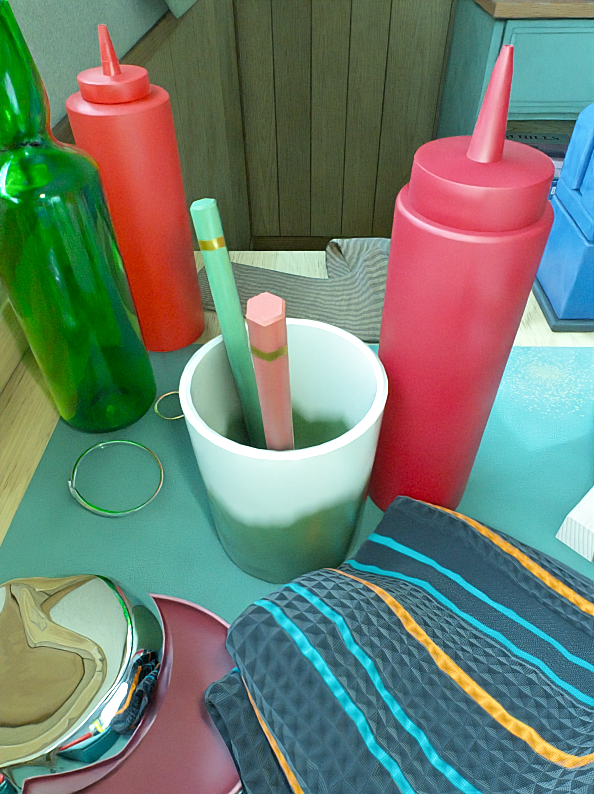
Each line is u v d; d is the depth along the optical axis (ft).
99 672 0.638
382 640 0.673
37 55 1.462
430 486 0.876
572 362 1.252
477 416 0.786
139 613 0.699
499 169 0.591
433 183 0.592
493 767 0.602
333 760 0.558
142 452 1.074
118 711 0.611
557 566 0.862
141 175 1.012
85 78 0.950
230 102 4.697
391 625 0.695
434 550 0.855
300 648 0.616
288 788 0.612
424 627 0.717
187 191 3.142
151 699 0.645
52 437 1.104
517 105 4.039
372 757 0.570
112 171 1.000
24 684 0.675
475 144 0.598
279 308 0.449
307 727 0.572
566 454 1.061
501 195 0.568
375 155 5.641
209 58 3.756
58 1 1.578
